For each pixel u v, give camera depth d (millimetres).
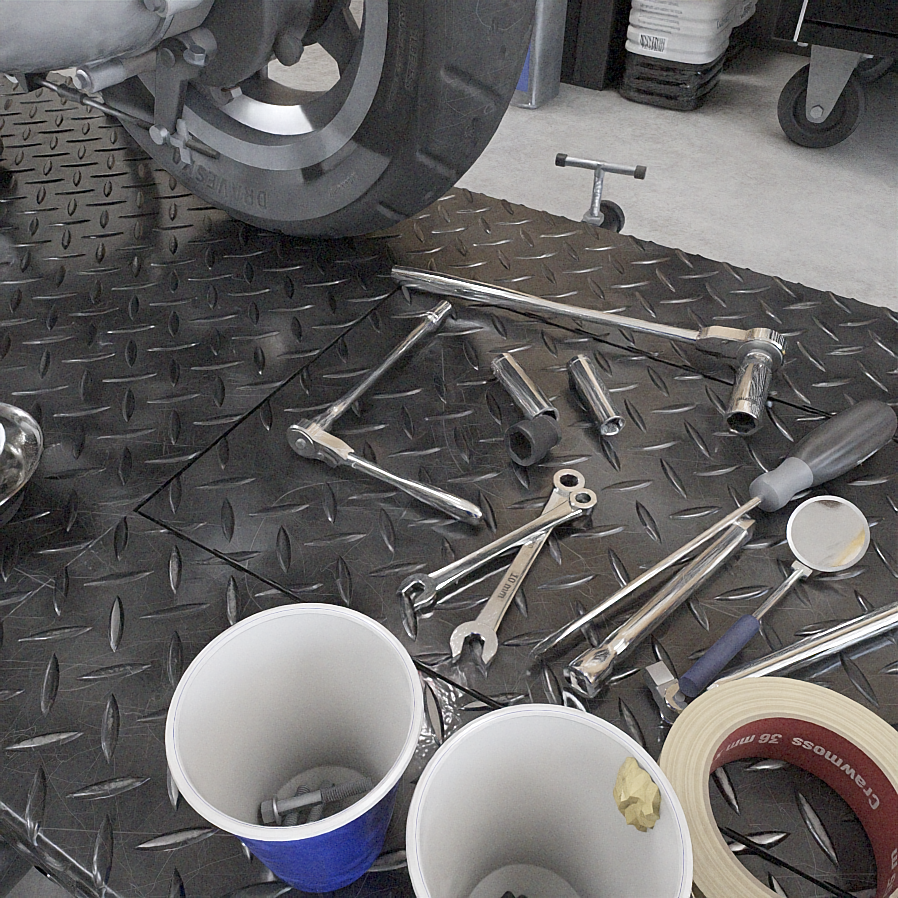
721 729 349
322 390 568
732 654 394
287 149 628
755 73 1525
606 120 1367
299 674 334
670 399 562
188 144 584
